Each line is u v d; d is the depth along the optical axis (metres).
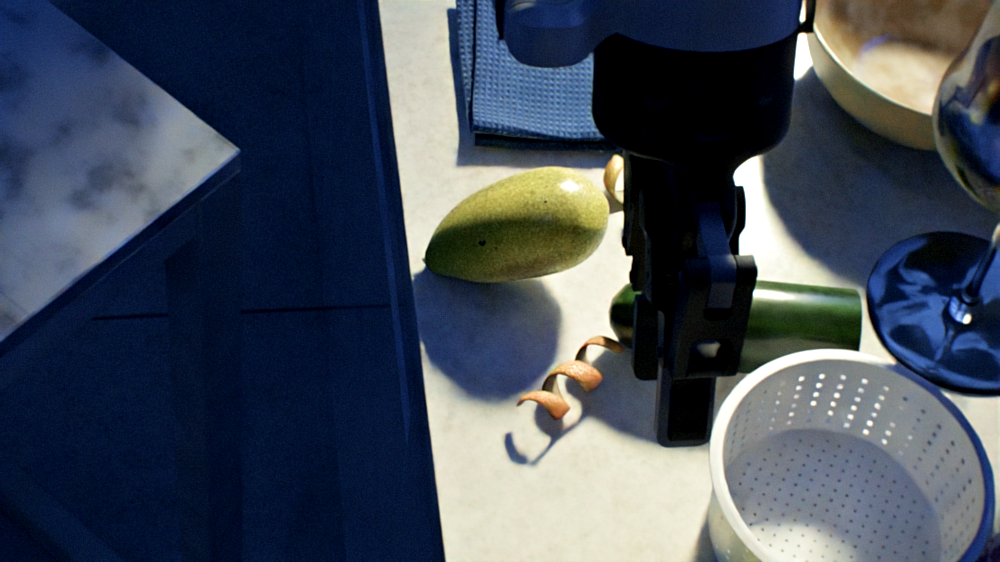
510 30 0.705
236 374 1.306
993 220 1.075
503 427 0.971
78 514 1.946
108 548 1.698
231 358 1.285
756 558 0.890
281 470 1.995
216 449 1.351
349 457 1.724
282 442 2.013
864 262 1.050
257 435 2.015
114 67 1.159
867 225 1.065
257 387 2.048
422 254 1.027
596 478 0.960
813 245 1.054
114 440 1.997
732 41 0.711
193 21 2.329
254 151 2.225
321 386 2.056
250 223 2.168
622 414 0.982
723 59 0.713
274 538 1.950
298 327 2.095
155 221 1.102
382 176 1.385
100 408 2.017
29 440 1.988
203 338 1.238
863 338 1.022
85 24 2.311
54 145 1.122
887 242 1.059
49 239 1.085
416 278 1.018
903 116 1.032
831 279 1.042
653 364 0.842
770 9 0.711
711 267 0.722
